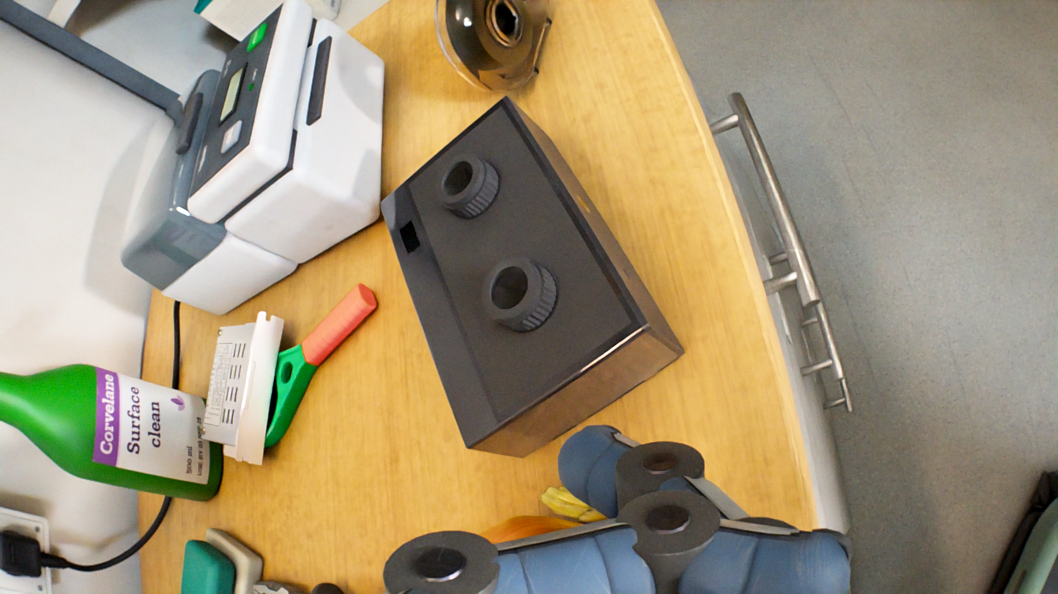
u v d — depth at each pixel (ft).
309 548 1.083
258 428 1.175
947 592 2.458
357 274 1.235
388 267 1.186
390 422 1.060
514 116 0.911
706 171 0.872
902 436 2.945
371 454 1.063
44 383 0.988
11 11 1.391
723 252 0.820
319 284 1.301
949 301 2.989
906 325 3.119
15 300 1.430
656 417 0.802
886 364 3.130
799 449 0.714
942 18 3.383
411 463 1.006
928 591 2.532
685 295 0.833
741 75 4.258
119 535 1.522
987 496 2.513
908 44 3.518
